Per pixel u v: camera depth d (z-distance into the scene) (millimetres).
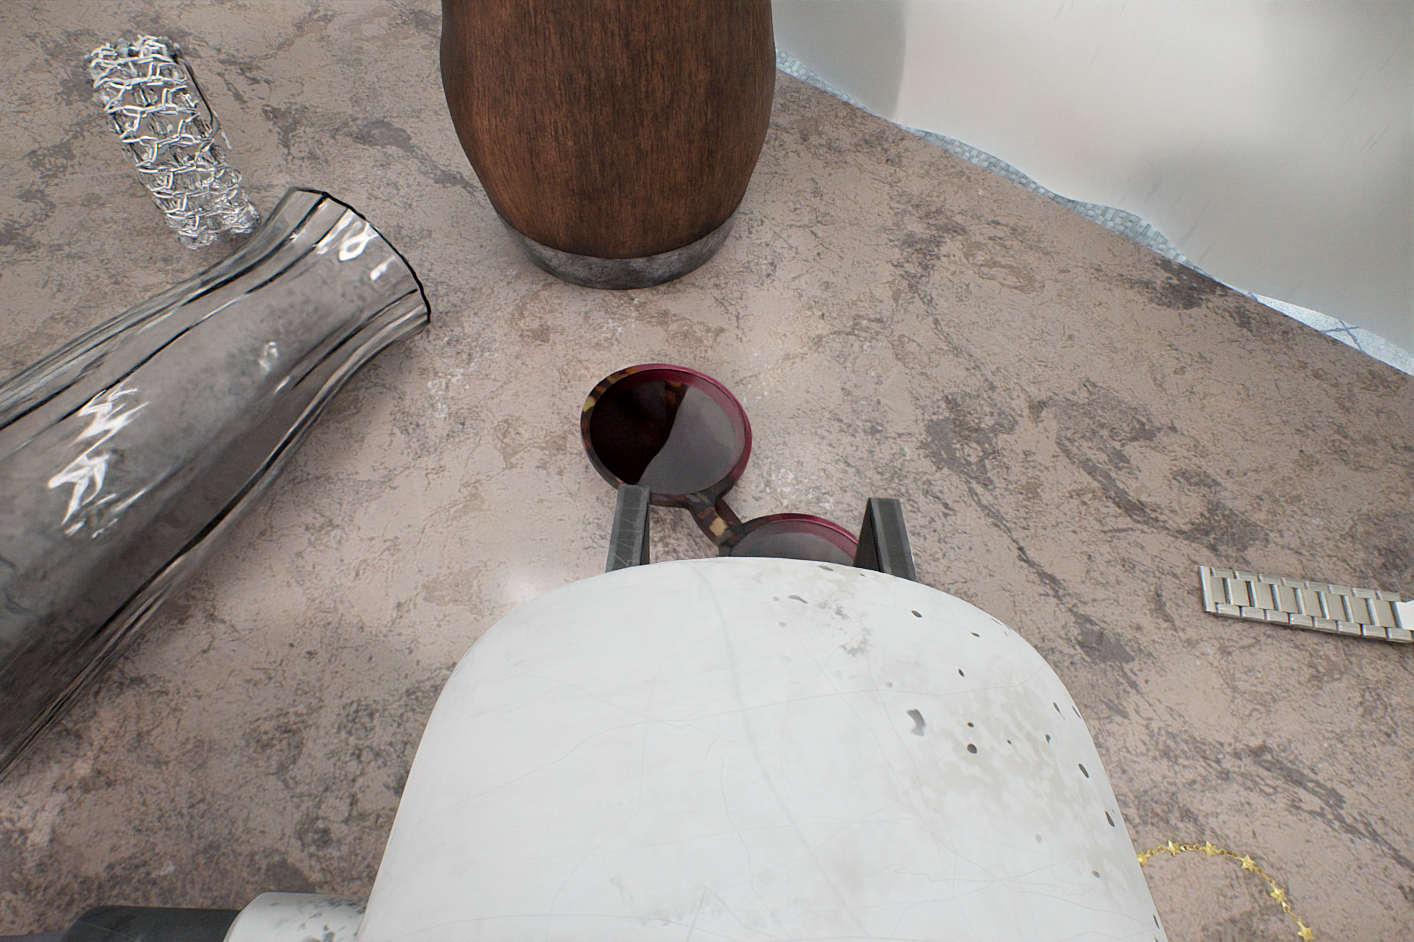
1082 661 290
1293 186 345
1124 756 273
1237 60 340
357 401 330
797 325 362
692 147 301
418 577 293
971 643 82
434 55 448
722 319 362
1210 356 365
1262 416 350
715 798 65
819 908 58
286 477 311
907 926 58
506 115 291
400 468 315
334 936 74
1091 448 337
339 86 431
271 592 287
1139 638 295
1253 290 386
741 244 386
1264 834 263
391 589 290
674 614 80
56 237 367
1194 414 348
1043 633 294
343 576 292
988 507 320
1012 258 391
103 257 362
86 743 259
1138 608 301
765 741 68
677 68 277
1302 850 261
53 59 430
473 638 283
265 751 260
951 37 394
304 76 433
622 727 71
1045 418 343
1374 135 317
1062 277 386
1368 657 296
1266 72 334
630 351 350
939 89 416
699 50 276
